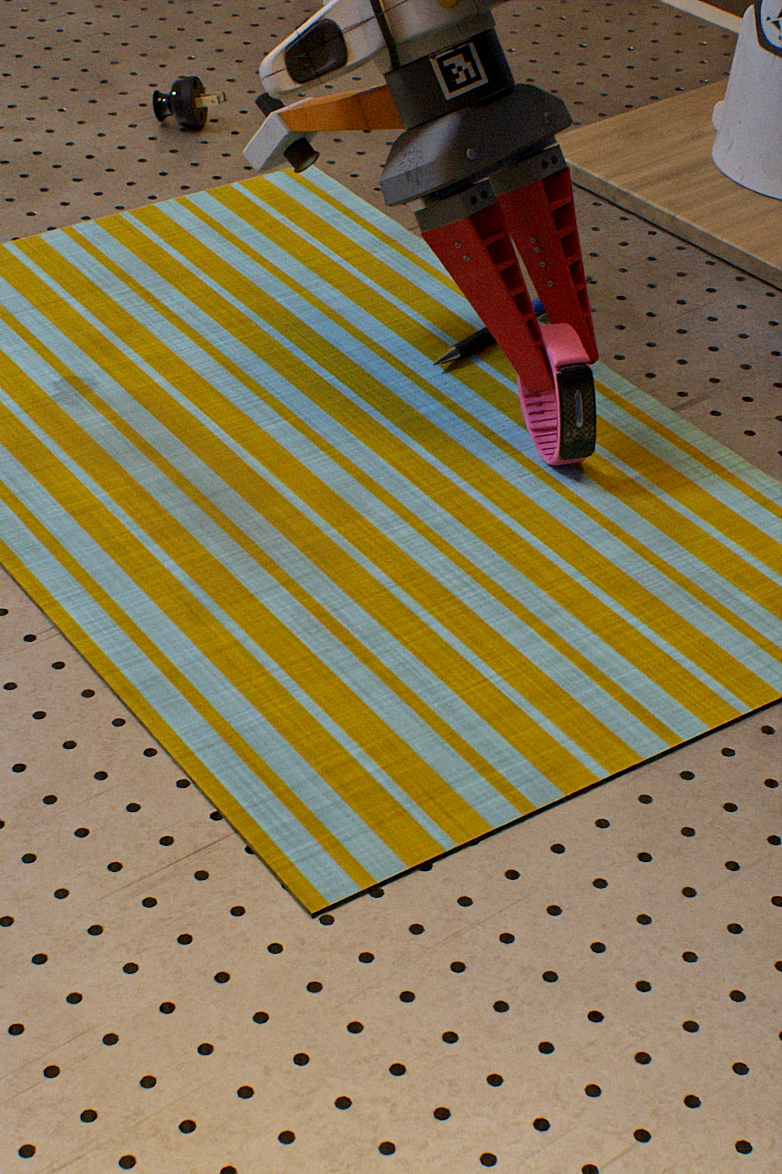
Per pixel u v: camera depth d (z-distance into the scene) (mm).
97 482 1062
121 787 879
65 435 1098
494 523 1038
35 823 860
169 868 840
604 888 835
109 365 1157
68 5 1602
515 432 1108
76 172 1363
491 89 1025
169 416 1115
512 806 869
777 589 997
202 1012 778
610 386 1149
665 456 1092
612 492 1063
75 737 904
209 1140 730
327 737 903
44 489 1056
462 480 1070
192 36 1557
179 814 866
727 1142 734
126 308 1211
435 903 826
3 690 929
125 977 792
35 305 1211
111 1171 719
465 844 852
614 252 1285
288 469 1075
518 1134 735
